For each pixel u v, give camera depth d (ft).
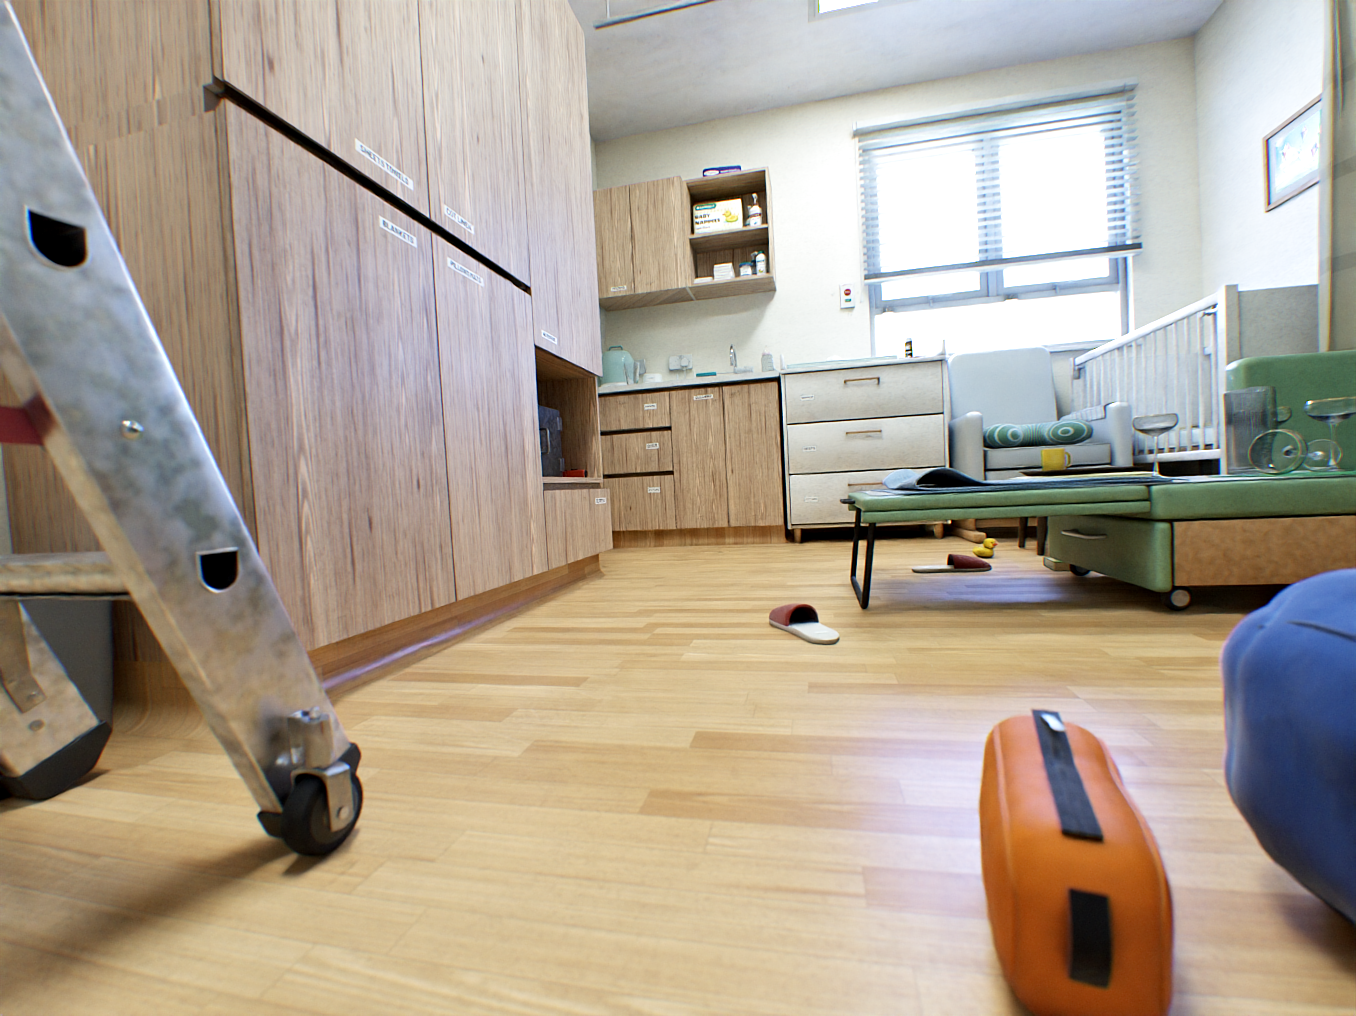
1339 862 1.066
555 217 5.993
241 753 1.634
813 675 3.129
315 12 3.031
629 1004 1.166
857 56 9.984
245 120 2.627
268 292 2.728
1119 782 1.256
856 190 11.075
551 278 5.846
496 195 4.839
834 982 1.192
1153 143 9.943
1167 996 0.962
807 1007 1.137
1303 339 6.160
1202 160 9.715
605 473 10.529
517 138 5.235
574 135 6.581
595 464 7.245
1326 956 1.158
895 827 1.722
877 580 5.921
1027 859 1.038
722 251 11.660
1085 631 3.664
